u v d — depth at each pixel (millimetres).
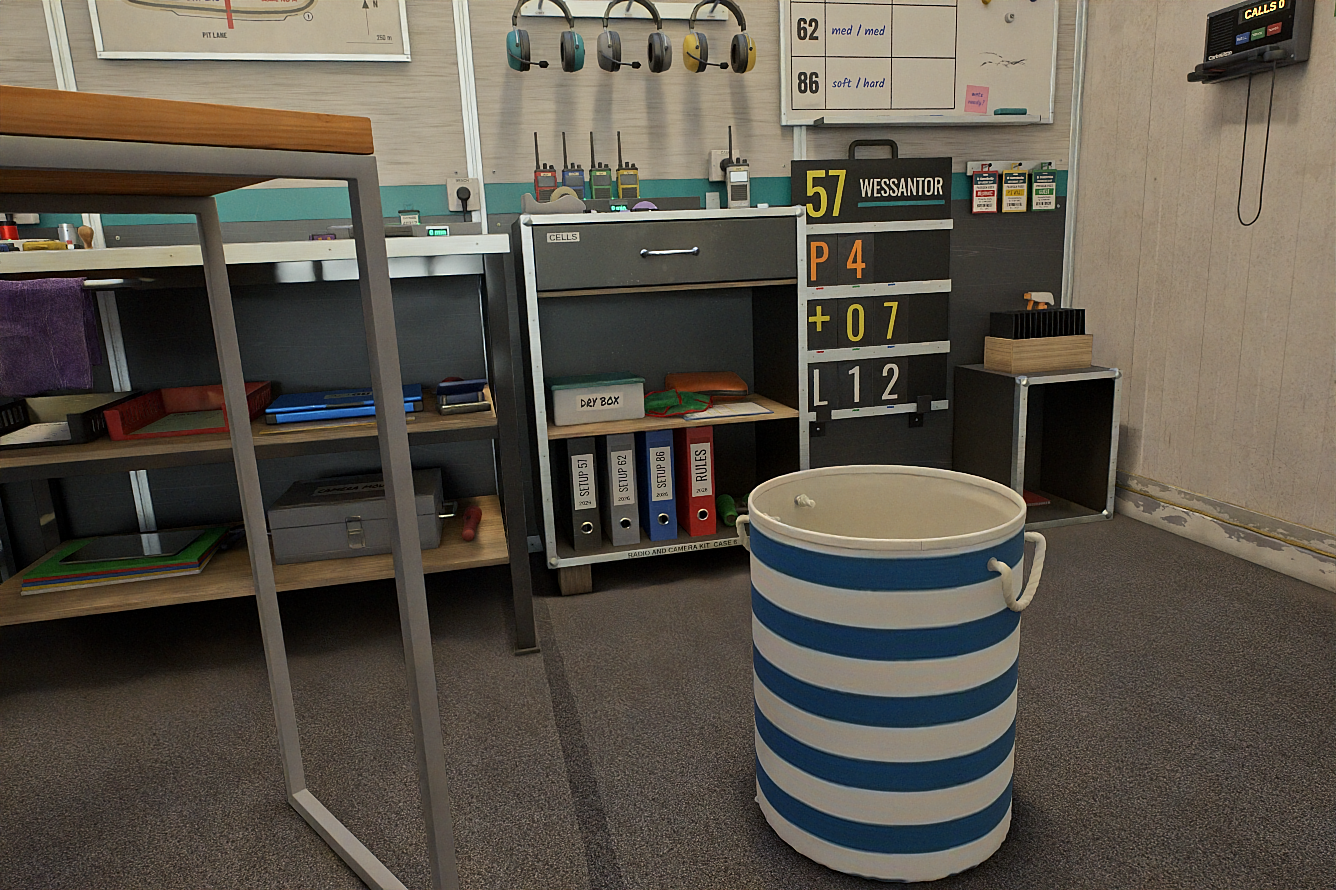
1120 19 2483
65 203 1048
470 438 1830
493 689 1707
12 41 1975
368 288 849
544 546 2197
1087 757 1393
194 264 1530
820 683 1102
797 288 2132
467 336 2351
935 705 1069
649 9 2238
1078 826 1229
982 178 2592
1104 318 2655
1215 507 2302
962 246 2656
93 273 1540
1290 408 2077
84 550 1924
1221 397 2269
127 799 1397
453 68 2210
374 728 1581
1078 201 2719
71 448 1693
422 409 1930
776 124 2441
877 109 2484
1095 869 1144
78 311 1451
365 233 836
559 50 2263
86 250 1485
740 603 2075
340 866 1216
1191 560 2219
